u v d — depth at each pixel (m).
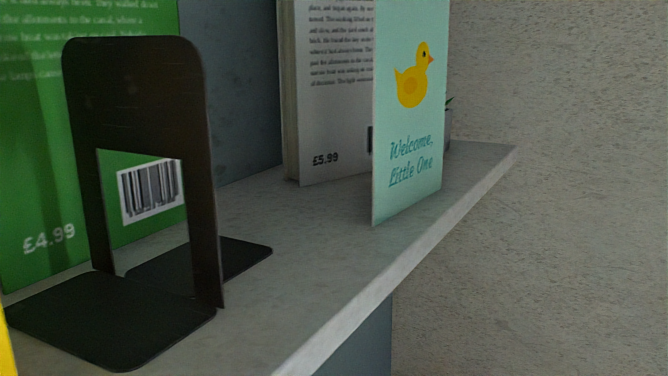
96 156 0.262
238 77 0.447
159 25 0.323
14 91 0.253
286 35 0.418
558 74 0.637
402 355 0.857
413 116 0.368
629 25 0.588
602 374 0.702
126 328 0.229
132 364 0.204
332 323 0.236
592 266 0.674
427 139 0.393
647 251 0.637
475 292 0.765
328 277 0.277
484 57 0.675
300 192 0.424
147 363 0.207
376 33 0.313
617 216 0.644
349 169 0.466
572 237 0.677
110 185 0.308
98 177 0.265
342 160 0.459
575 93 0.633
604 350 0.693
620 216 0.642
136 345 0.217
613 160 0.631
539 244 0.701
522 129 0.674
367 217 0.365
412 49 0.352
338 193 0.420
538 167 0.676
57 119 0.274
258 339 0.222
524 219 0.702
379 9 0.312
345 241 0.324
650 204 0.623
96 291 0.263
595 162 0.641
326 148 0.445
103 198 0.268
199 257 0.243
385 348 0.841
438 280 0.790
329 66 0.429
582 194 0.658
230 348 0.216
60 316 0.240
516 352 0.756
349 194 0.417
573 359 0.717
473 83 0.690
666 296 0.639
